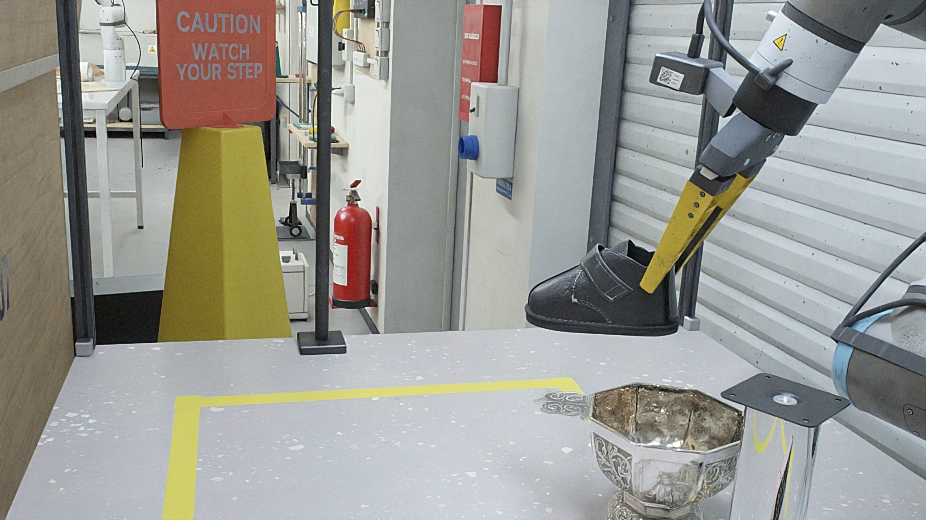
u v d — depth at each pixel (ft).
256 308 4.921
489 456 2.955
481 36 6.509
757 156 2.162
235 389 3.378
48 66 6.173
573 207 6.118
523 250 6.247
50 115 7.402
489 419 3.234
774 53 2.027
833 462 3.040
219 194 4.653
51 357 7.137
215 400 3.270
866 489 2.866
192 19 4.489
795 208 4.136
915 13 1.983
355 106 12.546
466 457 2.940
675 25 5.104
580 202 6.123
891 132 3.551
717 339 4.772
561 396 2.652
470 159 6.434
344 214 10.919
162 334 4.979
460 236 10.594
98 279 9.024
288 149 21.567
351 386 3.462
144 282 9.004
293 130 14.355
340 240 10.971
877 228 3.654
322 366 3.646
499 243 6.737
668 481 2.374
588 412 2.541
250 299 4.874
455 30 10.208
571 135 5.975
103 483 2.662
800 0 1.980
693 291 4.348
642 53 5.486
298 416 3.177
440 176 10.612
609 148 5.845
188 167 4.747
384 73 10.356
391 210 10.549
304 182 16.294
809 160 4.032
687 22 4.980
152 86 30.144
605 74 5.874
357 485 2.727
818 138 3.961
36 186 6.661
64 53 3.369
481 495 2.706
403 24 10.022
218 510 2.550
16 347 5.777
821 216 3.967
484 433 3.121
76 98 3.420
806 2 1.966
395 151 10.376
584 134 6.000
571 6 5.741
